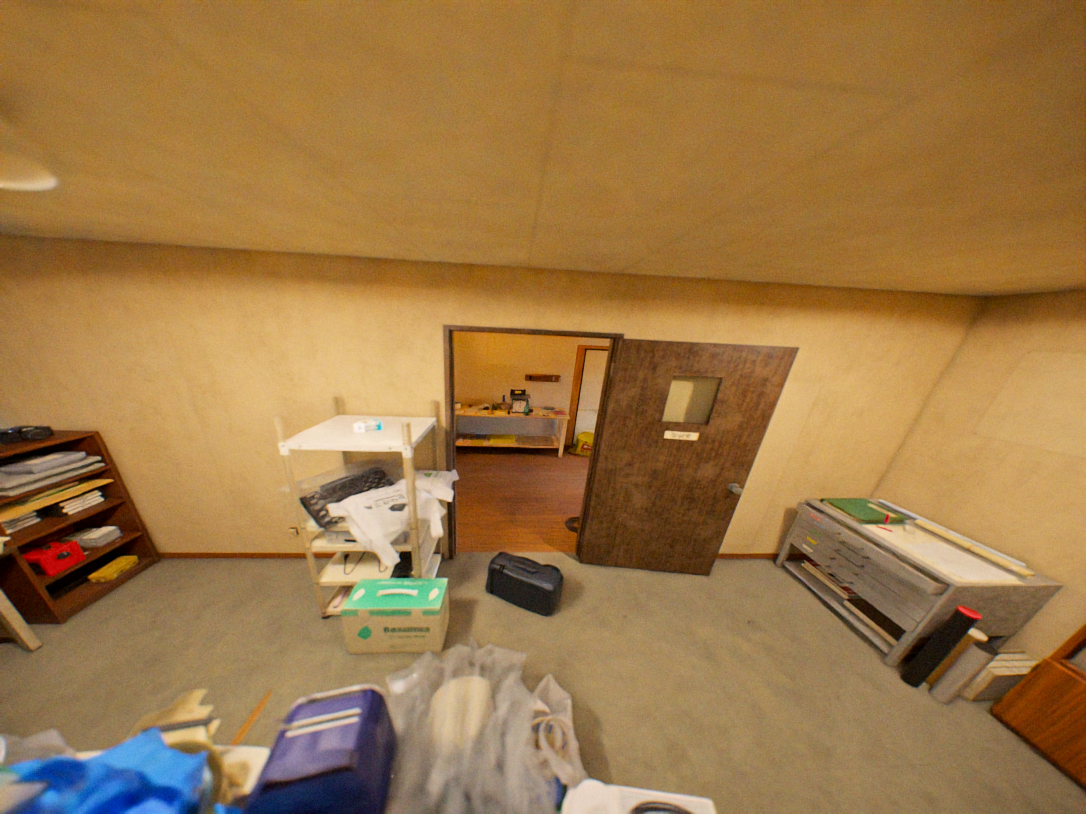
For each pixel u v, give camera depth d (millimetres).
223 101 463
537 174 631
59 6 331
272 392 1690
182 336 1561
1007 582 1398
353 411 1753
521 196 736
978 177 565
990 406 1658
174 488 1879
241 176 703
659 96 413
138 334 1547
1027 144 471
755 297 1629
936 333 1752
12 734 1176
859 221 785
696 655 1597
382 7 315
